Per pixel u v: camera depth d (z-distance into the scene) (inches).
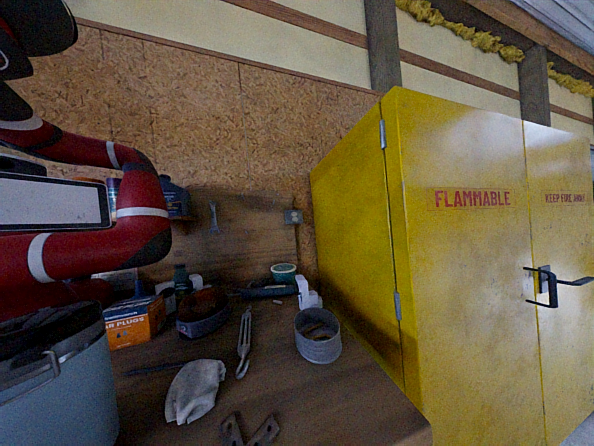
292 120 30.24
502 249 15.11
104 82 22.13
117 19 27.37
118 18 27.41
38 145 11.74
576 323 19.66
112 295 19.25
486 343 14.16
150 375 9.81
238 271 25.87
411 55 47.82
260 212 27.04
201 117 25.65
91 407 5.68
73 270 10.12
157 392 8.74
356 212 17.25
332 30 39.80
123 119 22.70
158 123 23.93
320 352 9.98
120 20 27.49
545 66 61.57
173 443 6.60
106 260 11.10
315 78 31.63
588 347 20.62
